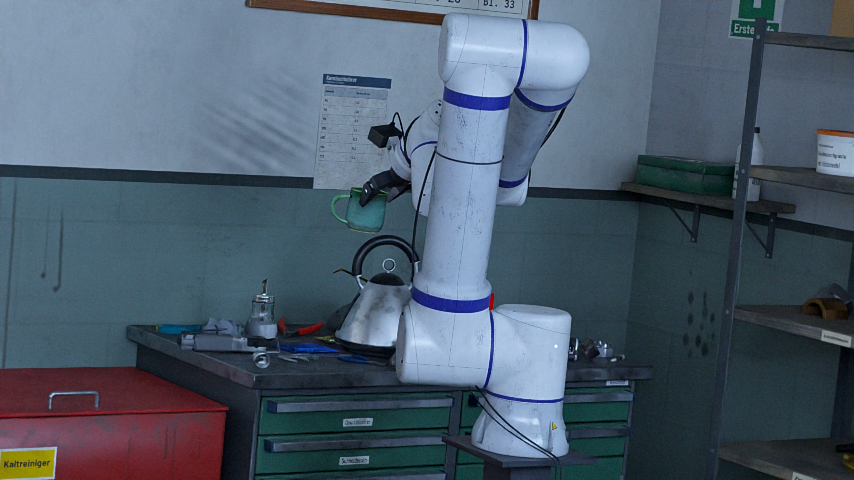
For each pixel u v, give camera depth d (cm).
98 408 444.1
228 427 467.7
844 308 487.4
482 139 394.5
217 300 519.6
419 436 480.7
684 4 579.2
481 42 388.8
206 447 457.7
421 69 544.6
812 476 469.8
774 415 546.3
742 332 557.1
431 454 486.6
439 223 400.9
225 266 519.5
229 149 515.5
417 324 406.1
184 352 479.6
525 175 438.2
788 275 543.1
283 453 463.3
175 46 503.1
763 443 503.7
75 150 492.1
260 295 496.1
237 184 518.2
